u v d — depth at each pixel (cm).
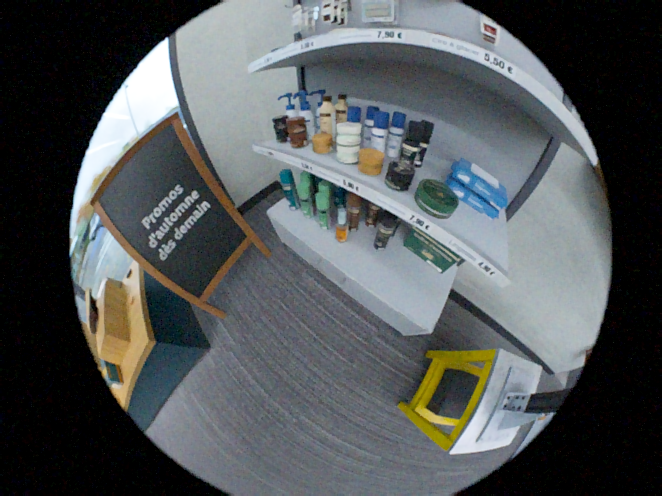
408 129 25.3
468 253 21.5
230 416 38.4
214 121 54.1
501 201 21.6
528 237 28.5
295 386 54.5
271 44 27.9
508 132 17.0
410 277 51.6
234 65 36.1
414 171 26.3
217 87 40.2
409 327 52.4
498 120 17.1
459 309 72.9
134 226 24.7
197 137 52.8
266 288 81.0
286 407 47.8
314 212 65.7
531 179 18.0
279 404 48.3
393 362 61.1
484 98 15.7
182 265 47.1
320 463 27.8
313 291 80.9
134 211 23.6
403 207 25.4
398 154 37.9
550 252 22.1
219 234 61.2
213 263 61.0
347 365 61.2
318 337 68.3
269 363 59.8
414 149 27.8
